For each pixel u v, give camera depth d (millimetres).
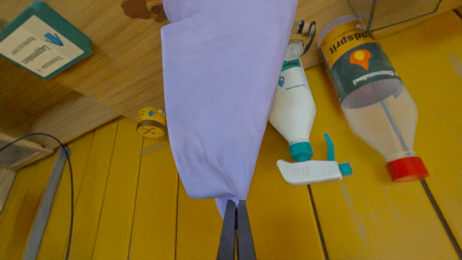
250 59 150
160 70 452
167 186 556
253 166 144
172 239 485
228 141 141
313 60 449
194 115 144
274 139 450
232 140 142
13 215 977
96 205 682
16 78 995
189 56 164
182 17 210
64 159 906
